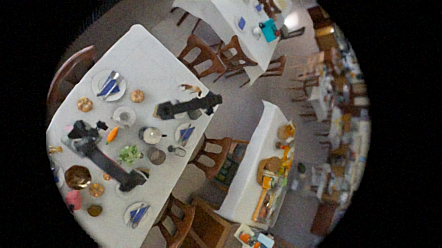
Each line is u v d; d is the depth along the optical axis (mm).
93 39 1346
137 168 955
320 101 3281
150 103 1020
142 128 967
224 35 1623
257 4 1782
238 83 2628
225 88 2442
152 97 1028
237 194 1631
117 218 878
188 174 2036
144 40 986
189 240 1593
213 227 1495
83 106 762
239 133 2646
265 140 1844
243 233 1344
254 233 1516
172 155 1117
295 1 4601
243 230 1399
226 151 1388
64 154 716
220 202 2387
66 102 725
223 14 1429
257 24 1776
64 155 716
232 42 1517
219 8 1397
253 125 2884
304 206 4746
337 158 6119
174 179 1126
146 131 819
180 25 1948
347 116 6583
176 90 1135
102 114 845
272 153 1947
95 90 804
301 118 4305
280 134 1929
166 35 1833
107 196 851
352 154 5840
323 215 5515
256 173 1740
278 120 2037
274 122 1973
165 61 1082
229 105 2498
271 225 3403
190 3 1449
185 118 1183
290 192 3787
